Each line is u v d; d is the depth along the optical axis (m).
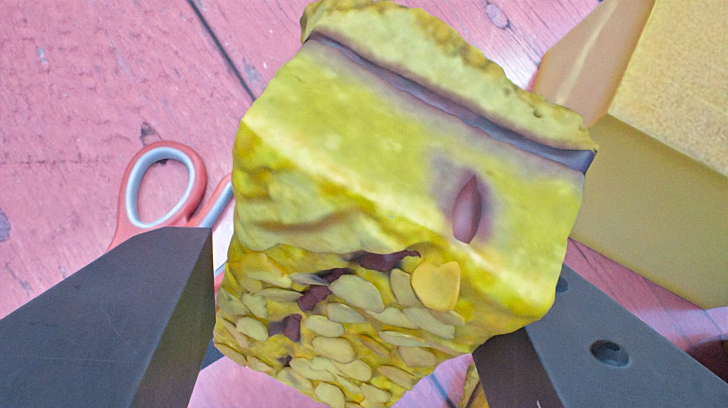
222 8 0.304
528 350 0.091
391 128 0.081
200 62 0.294
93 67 0.287
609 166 0.215
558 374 0.083
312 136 0.076
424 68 0.089
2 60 0.283
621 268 0.290
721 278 0.250
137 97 0.286
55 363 0.078
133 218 0.259
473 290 0.077
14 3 0.292
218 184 0.269
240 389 0.255
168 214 0.261
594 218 0.259
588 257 0.289
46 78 0.283
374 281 0.091
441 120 0.085
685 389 0.083
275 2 0.308
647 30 0.197
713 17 0.200
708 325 0.287
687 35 0.197
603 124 0.194
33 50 0.286
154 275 0.100
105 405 0.071
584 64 0.248
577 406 0.077
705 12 0.200
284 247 0.093
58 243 0.263
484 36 0.316
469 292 0.078
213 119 0.287
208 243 0.115
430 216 0.075
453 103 0.087
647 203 0.225
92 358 0.079
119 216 0.259
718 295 0.266
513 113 0.089
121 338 0.083
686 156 0.187
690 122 0.188
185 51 0.295
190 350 0.104
